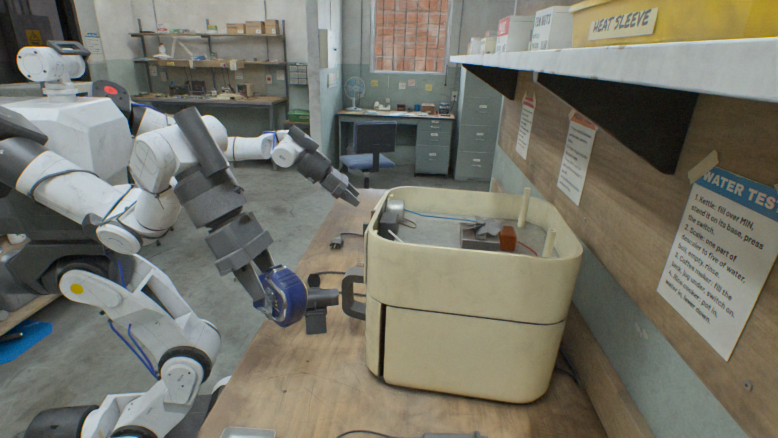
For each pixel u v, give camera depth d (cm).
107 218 70.0
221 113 545.0
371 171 362.6
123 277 101.7
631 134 45.1
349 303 73.4
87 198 69.9
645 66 17.5
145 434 115.6
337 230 123.2
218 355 193.0
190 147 56.5
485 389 60.5
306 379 66.2
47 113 75.4
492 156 466.0
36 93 212.8
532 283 52.4
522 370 57.9
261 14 491.1
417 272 54.8
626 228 56.1
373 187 448.1
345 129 509.1
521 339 56.0
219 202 56.9
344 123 499.4
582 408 61.9
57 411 118.3
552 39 46.0
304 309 59.9
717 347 37.7
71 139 77.8
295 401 61.9
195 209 56.7
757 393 33.1
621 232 57.4
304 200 402.3
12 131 65.4
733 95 12.4
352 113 469.3
